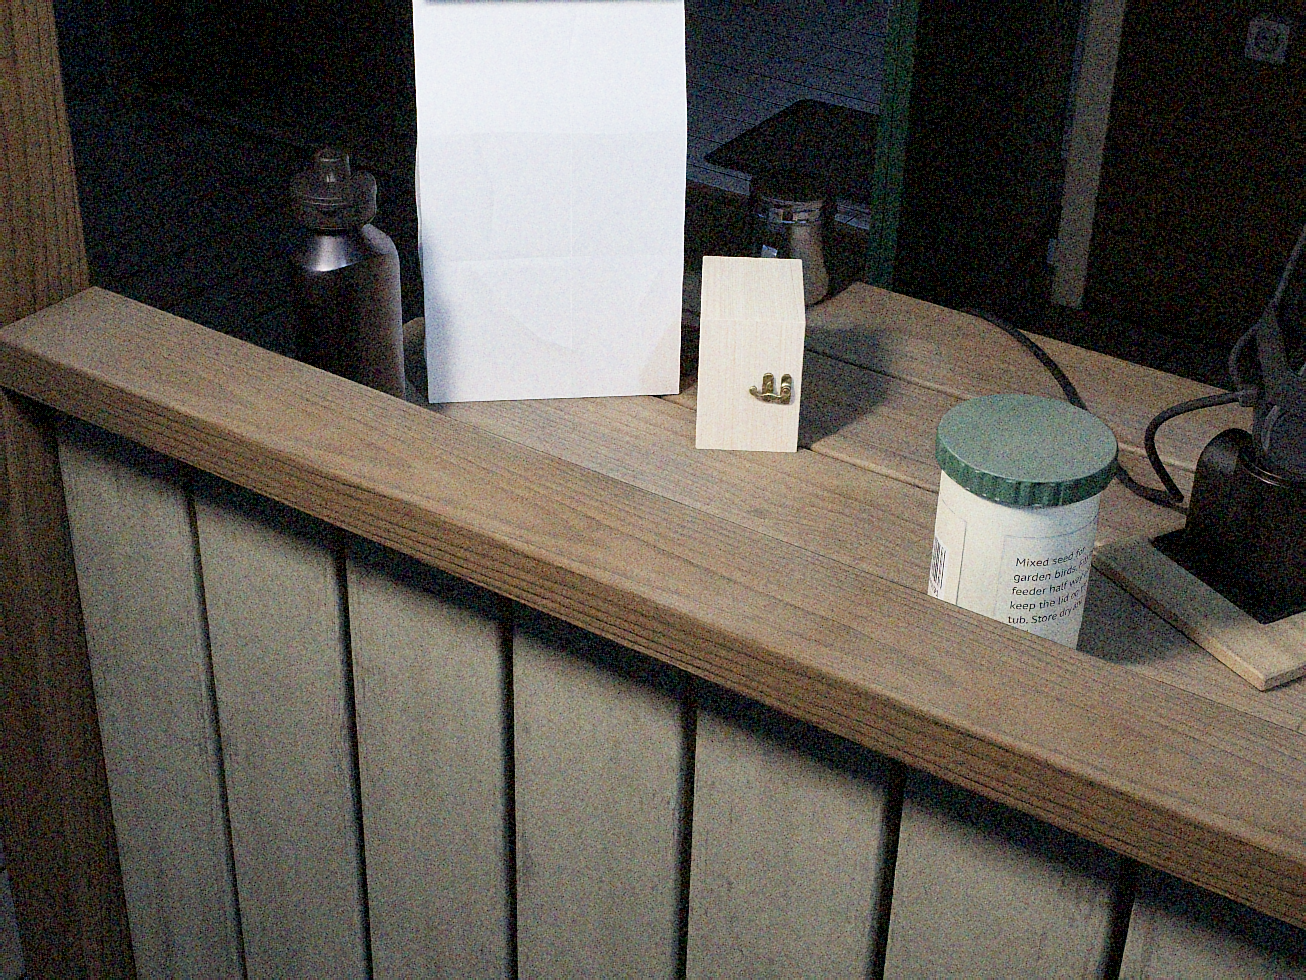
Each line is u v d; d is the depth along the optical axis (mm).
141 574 1355
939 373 1494
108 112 4268
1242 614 1213
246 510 1259
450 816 1274
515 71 1338
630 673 1123
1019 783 950
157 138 4161
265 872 1425
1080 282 3535
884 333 1549
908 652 1002
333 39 4324
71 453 1341
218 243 3716
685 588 1046
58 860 1517
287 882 1415
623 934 1225
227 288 3555
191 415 1193
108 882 1544
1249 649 1182
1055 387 1480
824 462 1378
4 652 1432
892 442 1405
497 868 1269
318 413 1195
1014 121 3053
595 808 1189
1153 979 1001
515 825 1261
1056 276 3557
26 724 1457
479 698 1207
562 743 1181
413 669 1231
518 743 1204
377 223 3811
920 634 1015
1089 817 935
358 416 1193
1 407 1306
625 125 1351
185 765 1425
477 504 1111
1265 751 941
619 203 1376
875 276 2618
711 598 1038
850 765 1056
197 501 1284
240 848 1431
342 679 1280
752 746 1092
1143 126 3360
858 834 1075
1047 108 3257
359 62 4310
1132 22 3294
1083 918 1010
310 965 1444
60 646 1419
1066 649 1007
